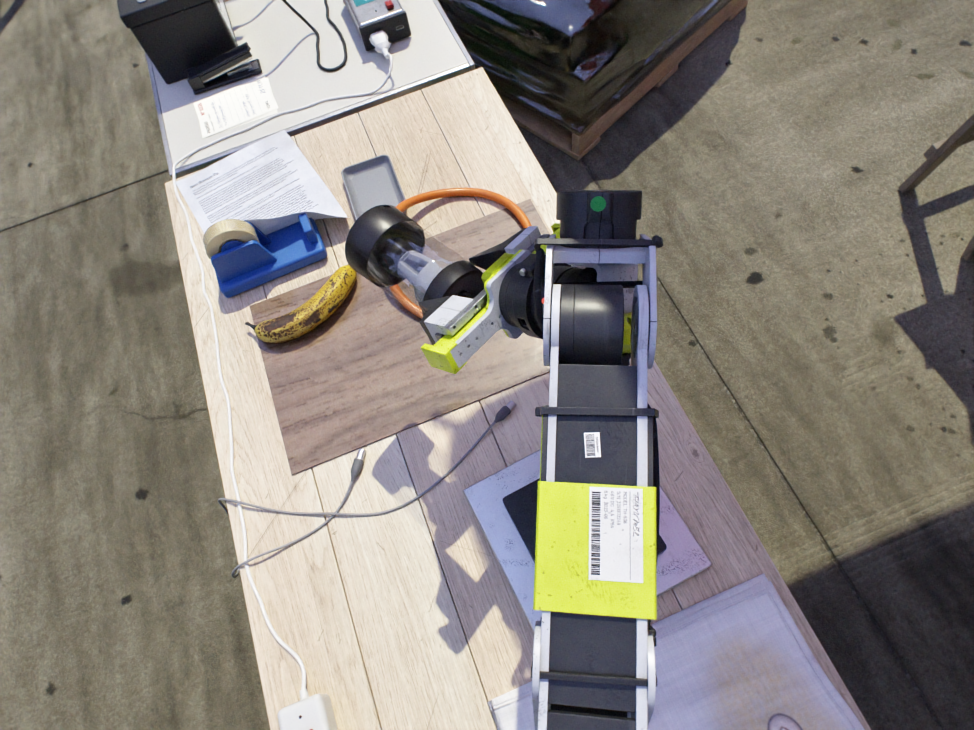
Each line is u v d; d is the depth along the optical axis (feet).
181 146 3.984
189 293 3.342
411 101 3.787
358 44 4.223
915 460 4.932
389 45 4.036
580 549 1.255
